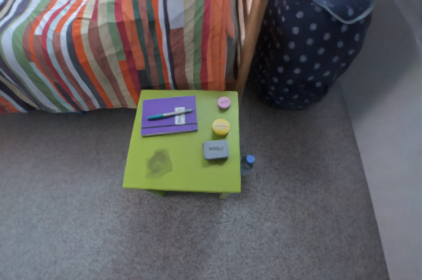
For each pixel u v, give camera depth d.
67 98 0.703
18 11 0.595
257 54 0.778
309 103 0.809
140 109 0.613
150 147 0.563
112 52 0.550
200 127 0.589
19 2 0.602
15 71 0.599
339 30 0.525
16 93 0.683
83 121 1.019
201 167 0.542
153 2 0.482
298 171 0.920
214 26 0.509
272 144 0.973
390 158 0.774
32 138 0.978
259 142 0.977
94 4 0.545
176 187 0.520
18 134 0.987
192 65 0.591
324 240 0.799
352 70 1.016
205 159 0.533
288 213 0.845
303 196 0.874
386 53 0.795
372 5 0.501
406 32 0.700
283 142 0.978
